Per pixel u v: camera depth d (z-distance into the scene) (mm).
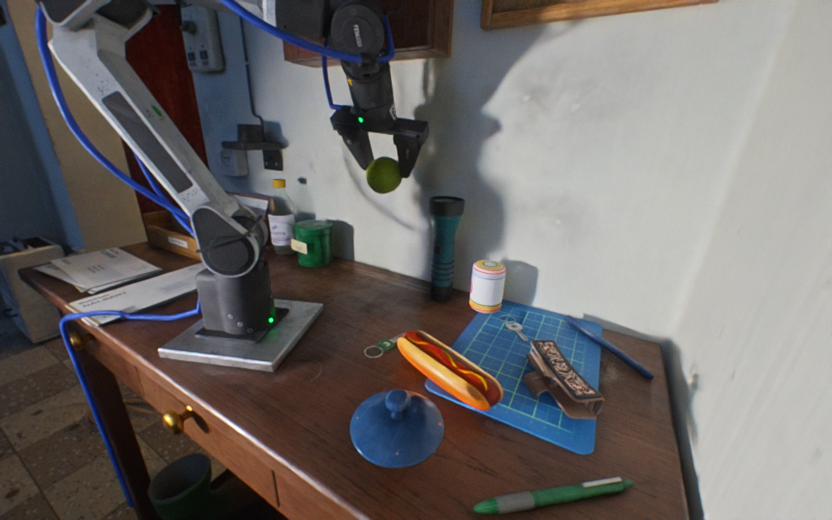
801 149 262
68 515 988
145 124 356
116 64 344
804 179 248
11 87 1615
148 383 539
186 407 479
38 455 1161
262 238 458
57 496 1036
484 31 502
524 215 549
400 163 534
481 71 520
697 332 395
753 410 240
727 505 243
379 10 378
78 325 664
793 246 241
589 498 280
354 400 373
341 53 361
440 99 565
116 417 823
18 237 1814
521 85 497
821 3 288
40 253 1663
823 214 216
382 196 684
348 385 394
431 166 609
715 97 396
